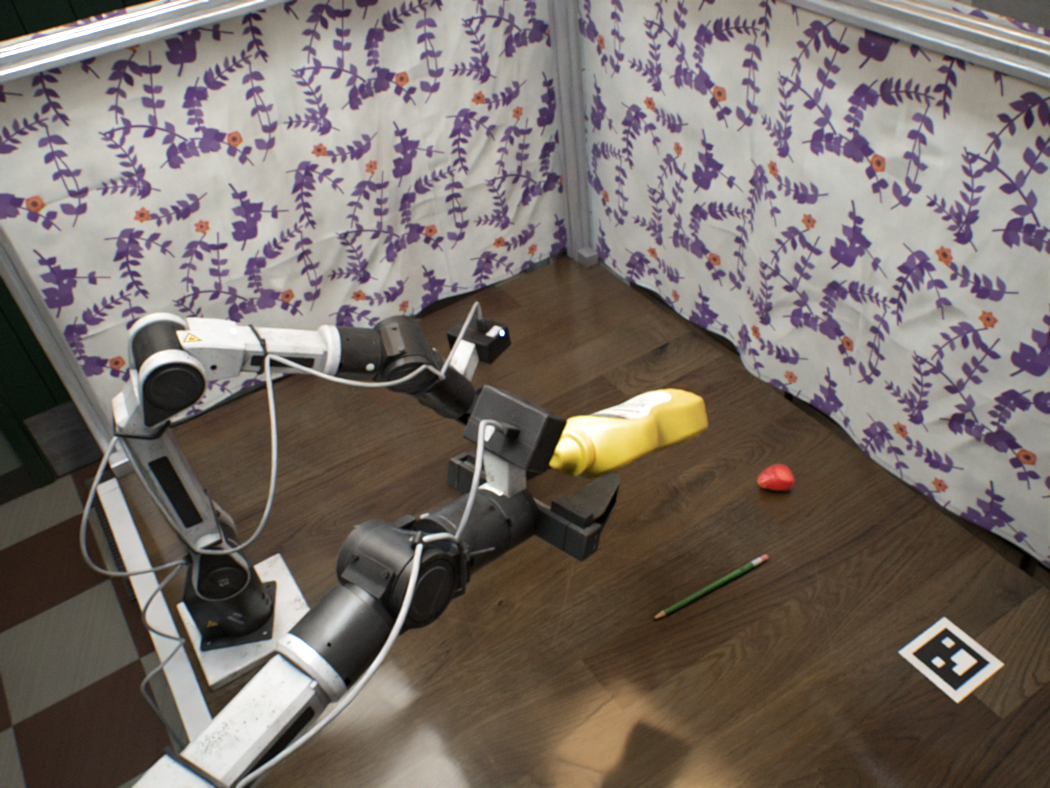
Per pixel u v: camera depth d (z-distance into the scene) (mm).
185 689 1115
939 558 1149
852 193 1126
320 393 1510
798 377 1370
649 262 1604
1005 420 1063
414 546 642
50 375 2568
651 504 1261
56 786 2013
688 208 1425
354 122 1384
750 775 966
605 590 1161
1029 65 819
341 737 1044
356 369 986
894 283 1121
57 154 1187
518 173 1604
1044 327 964
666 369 1472
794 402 1578
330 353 965
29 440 2641
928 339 1104
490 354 1125
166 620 1195
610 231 1650
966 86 923
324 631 609
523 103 1534
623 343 1532
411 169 1499
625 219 1585
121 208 1264
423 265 1618
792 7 1075
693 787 963
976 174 954
